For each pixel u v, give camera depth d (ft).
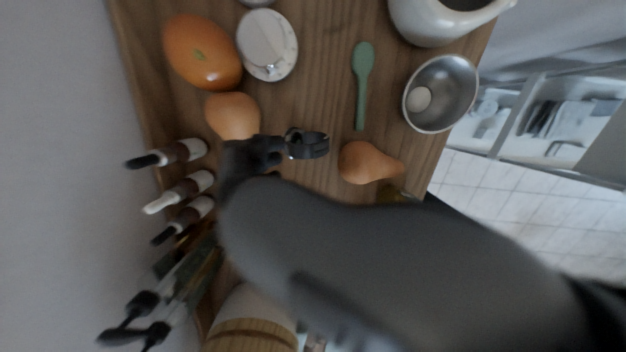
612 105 1.842
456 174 3.898
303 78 0.695
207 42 0.477
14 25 0.358
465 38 0.639
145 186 0.685
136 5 0.555
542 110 1.816
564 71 1.584
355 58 0.650
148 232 0.719
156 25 0.629
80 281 0.511
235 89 0.713
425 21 0.504
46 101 0.411
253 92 0.717
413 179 0.865
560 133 1.774
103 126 0.527
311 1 0.603
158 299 0.601
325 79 0.696
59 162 0.443
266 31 0.529
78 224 0.493
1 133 0.356
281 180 0.177
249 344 0.779
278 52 0.549
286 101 0.729
